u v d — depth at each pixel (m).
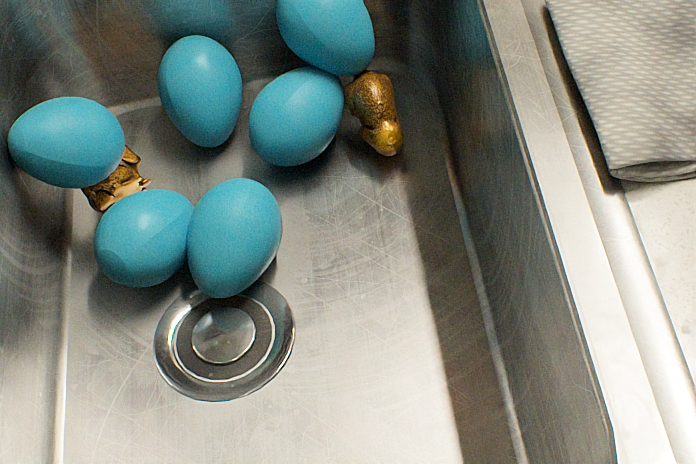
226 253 0.649
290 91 0.708
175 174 0.753
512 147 0.528
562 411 0.491
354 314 0.665
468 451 0.602
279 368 0.647
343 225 0.708
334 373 0.642
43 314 0.664
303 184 0.733
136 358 0.665
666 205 0.479
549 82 0.528
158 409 0.642
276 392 0.639
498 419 0.611
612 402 0.422
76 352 0.673
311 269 0.690
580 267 0.462
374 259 0.688
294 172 0.741
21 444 0.591
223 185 0.667
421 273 0.678
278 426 0.625
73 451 0.631
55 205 0.728
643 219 0.476
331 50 0.704
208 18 0.749
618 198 0.480
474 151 0.643
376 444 0.611
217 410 0.636
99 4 0.730
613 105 0.496
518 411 0.606
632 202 0.482
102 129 0.668
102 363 0.666
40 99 0.739
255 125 0.713
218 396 0.640
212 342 0.661
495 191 0.590
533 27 0.552
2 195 0.640
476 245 0.679
